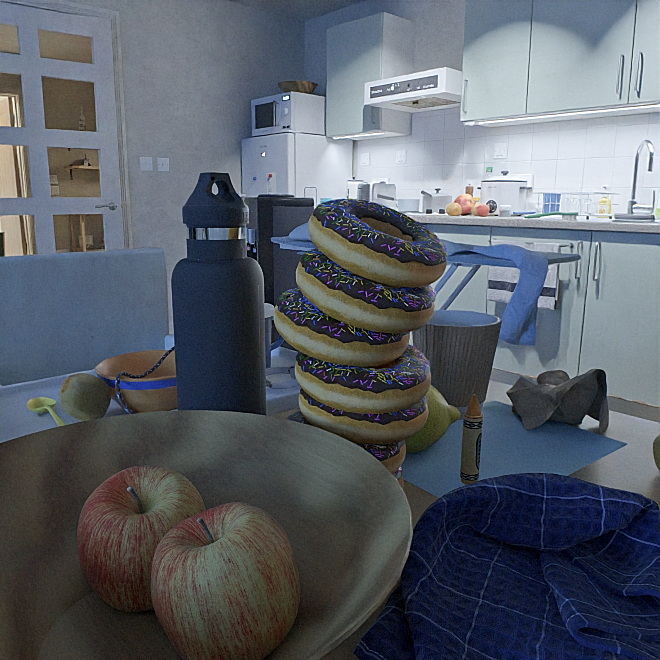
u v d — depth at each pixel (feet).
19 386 2.248
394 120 12.083
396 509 1.005
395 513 0.998
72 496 1.258
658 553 1.183
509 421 2.122
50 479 1.248
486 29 9.762
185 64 12.519
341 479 1.202
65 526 1.219
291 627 0.969
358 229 1.234
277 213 9.720
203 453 1.378
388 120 11.962
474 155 11.449
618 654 0.934
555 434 2.002
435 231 10.125
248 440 1.376
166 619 0.902
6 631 0.982
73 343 3.053
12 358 2.857
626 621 1.030
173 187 12.809
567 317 8.576
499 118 9.930
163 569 0.909
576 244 8.319
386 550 0.930
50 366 2.990
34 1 10.285
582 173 9.937
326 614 0.960
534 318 4.466
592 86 8.630
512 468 1.744
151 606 1.063
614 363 8.156
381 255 1.219
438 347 2.061
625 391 8.096
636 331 7.872
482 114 10.060
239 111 13.625
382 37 11.481
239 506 1.018
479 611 1.041
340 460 1.234
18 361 2.879
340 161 13.536
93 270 3.063
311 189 13.079
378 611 1.129
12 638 0.977
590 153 9.787
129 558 1.005
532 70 9.280
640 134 9.161
